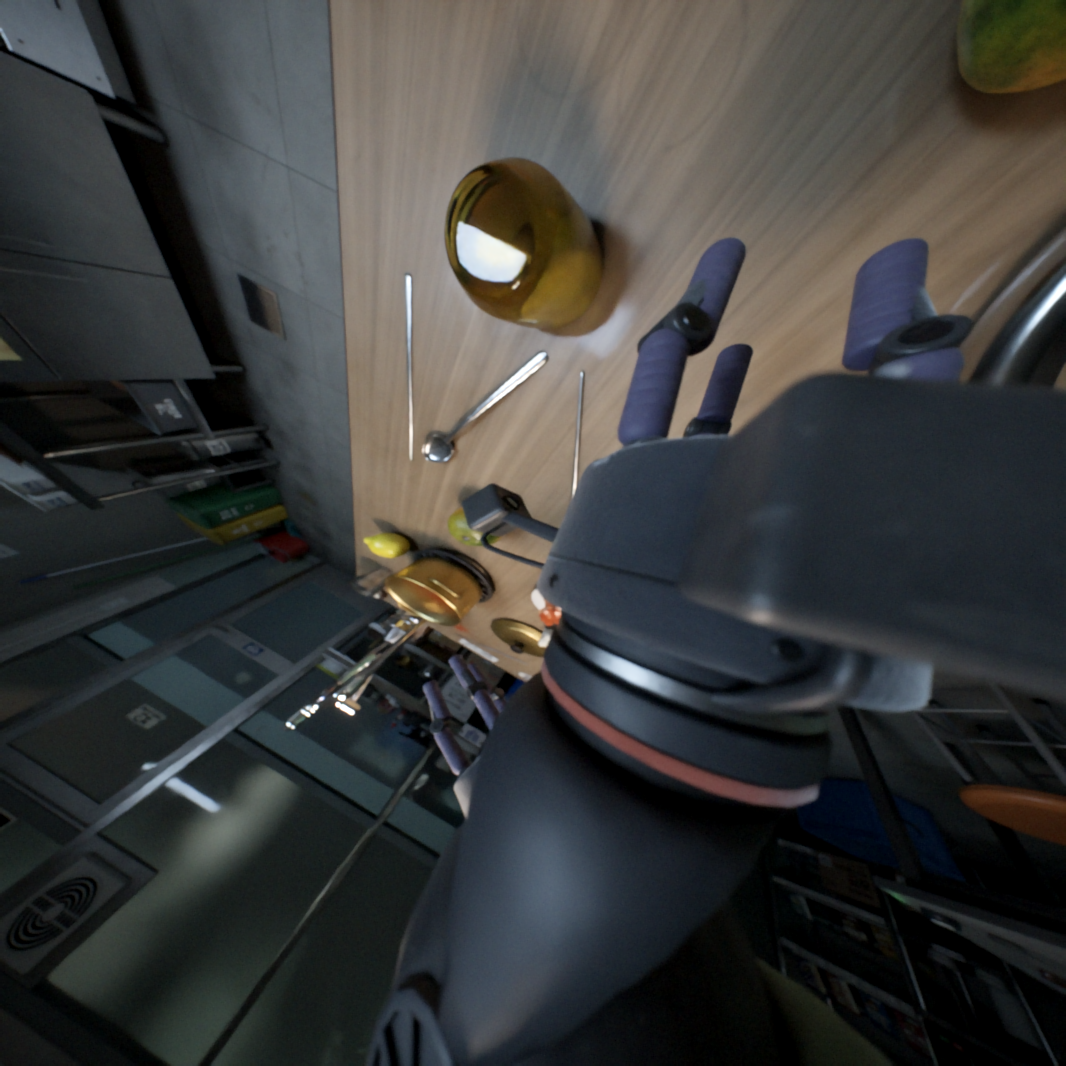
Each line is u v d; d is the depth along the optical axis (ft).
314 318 3.798
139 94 2.872
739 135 0.467
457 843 0.234
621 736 0.166
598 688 0.182
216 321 4.574
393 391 1.104
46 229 2.860
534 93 0.520
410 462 1.342
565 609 0.196
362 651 17.624
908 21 0.369
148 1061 4.334
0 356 3.072
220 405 6.246
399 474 1.438
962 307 0.490
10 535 5.712
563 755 0.177
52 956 4.540
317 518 8.263
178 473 6.088
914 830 5.375
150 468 5.743
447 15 0.503
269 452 6.775
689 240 0.562
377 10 0.529
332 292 3.452
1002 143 0.394
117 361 3.828
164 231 3.836
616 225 0.587
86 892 4.889
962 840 5.903
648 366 0.253
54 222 2.864
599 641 0.198
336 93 0.623
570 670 0.203
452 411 1.055
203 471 6.403
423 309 0.854
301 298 3.677
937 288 0.488
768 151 0.467
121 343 3.741
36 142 2.553
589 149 0.537
